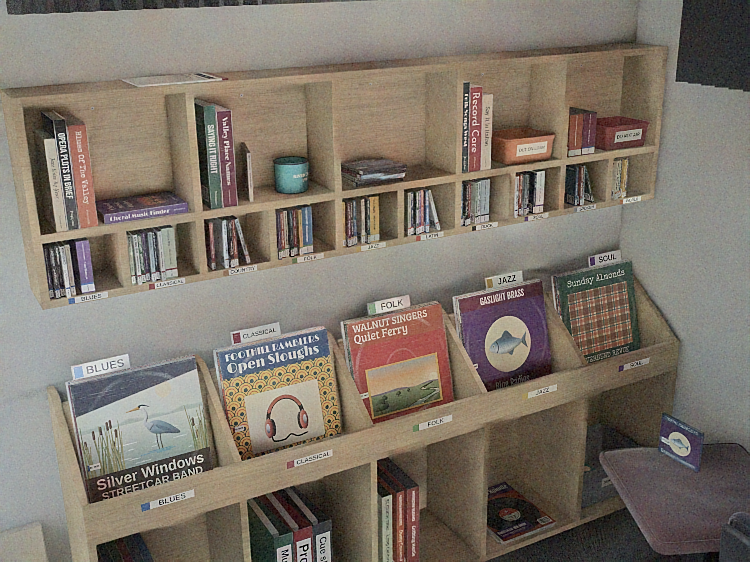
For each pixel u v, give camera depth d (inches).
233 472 88.45
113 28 83.76
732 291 108.39
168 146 89.27
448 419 100.14
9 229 84.46
